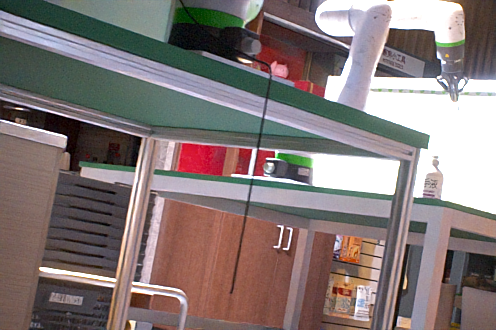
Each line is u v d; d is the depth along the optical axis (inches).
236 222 268.43
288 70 301.80
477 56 359.12
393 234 110.90
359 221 210.98
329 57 304.31
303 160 172.75
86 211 142.30
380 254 330.60
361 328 327.57
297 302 228.67
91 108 126.01
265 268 275.67
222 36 96.59
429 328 150.43
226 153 268.27
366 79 170.01
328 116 101.87
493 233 157.99
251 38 96.37
